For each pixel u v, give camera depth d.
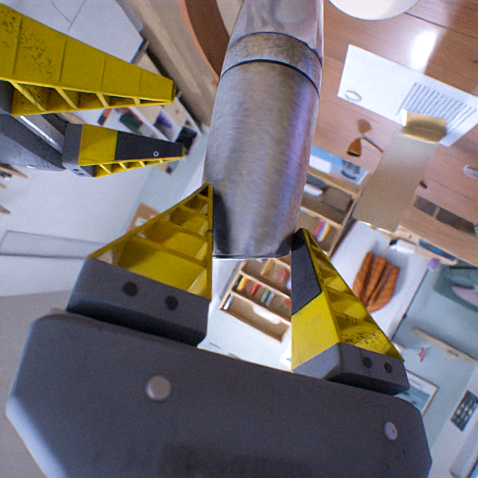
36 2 1.560
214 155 0.174
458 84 0.448
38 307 3.136
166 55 2.726
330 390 0.105
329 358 0.127
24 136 0.186
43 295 3.440
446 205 0.880
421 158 0.554
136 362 0.080
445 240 1.077
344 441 0.095
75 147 0.229
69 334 0.078
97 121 2.635
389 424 0.107
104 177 3.578
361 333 0.150
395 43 0.439
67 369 0.073
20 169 2.525
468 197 0.762
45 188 2.867
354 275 3.938
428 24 0.382
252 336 4.018
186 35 2.236
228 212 0.161
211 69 0.682
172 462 0.070
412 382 3.643
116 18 2.050
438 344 3.622
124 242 0.108
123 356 0.080
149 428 0.072
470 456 3.096
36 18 1.598
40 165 0.222
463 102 0.475
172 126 3.693
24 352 0.076
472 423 3.144
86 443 0.066
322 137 0.900
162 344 0.087
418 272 3.754
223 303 3.846
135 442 0.069
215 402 0.084
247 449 0.080
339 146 0.898
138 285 0.097
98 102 0.146
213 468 0.073
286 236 0.168
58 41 0.123
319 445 0.090
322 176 3.730
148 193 4.386
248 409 0.087
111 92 0.135
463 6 0.339
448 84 0.458
